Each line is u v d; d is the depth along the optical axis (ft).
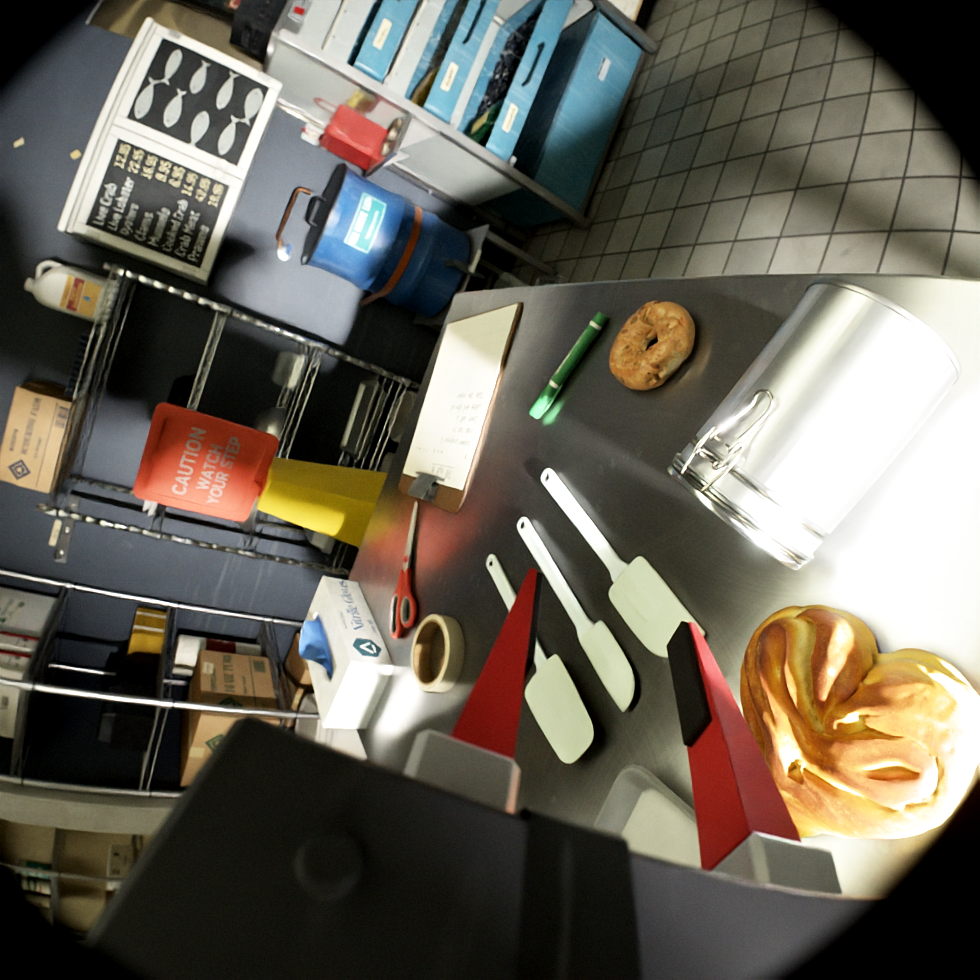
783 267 4.411
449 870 0.166
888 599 0.935
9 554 6.685
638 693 1.367
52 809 5.295
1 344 6.016
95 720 6.791
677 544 1.394
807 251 4.234
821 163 4.259
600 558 1.612
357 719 2.563
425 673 2.220
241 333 7.261
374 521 3.236
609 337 1.848
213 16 5.915
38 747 5.901
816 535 0.929
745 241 4.830
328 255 6.428
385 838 0.171
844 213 3.991
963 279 0.924
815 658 0.897
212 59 5.328
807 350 0.877
